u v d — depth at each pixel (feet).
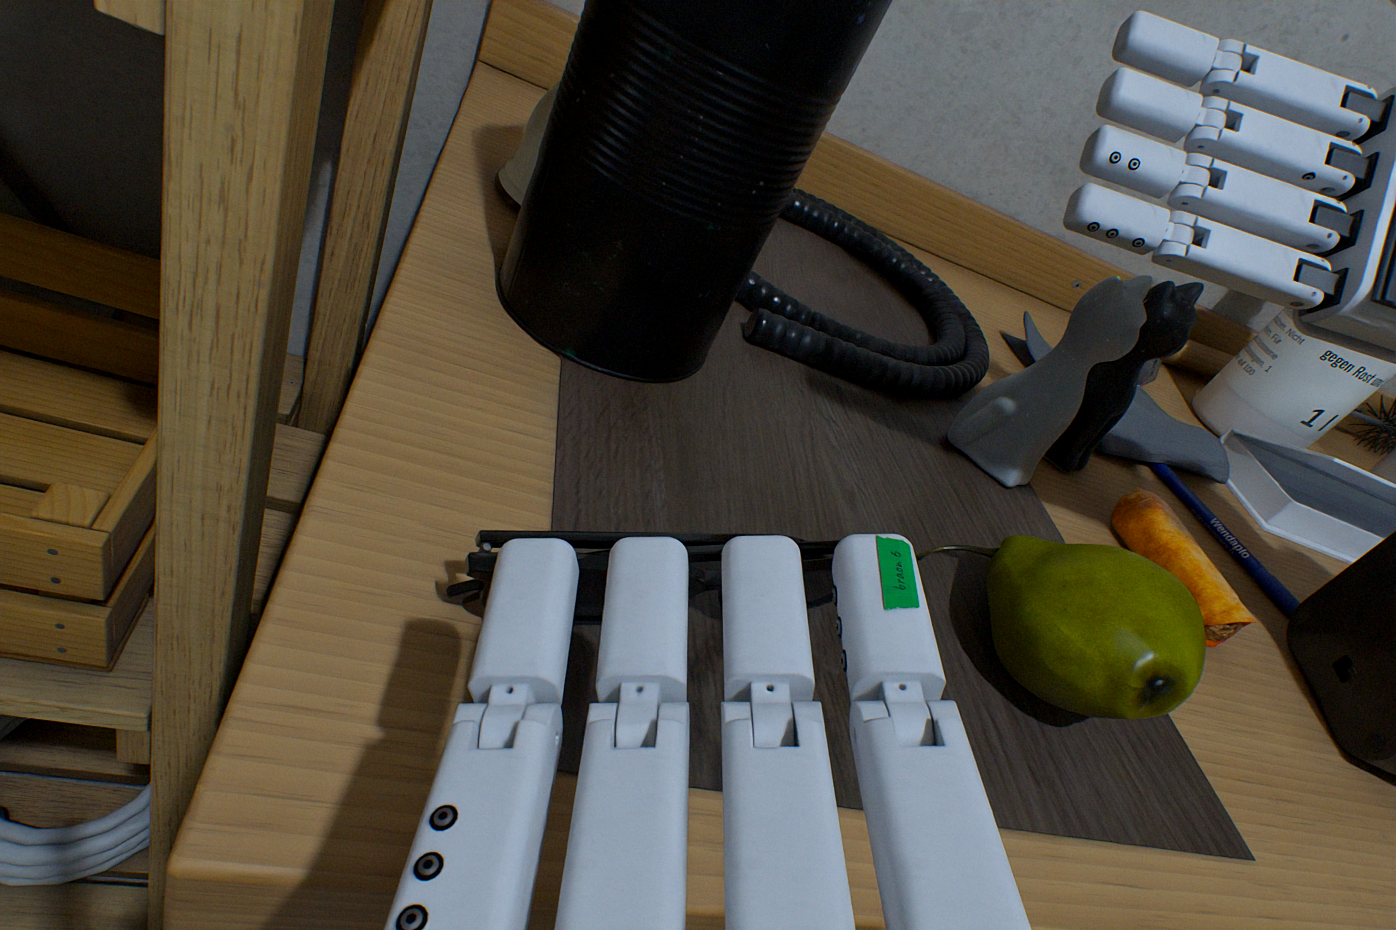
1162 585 0.872
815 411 1.253
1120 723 0.999
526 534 0.669
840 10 0.827
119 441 1.768
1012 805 0.819
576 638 0.739
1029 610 0.887
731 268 1.032
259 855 0.514
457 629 0.698
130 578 1.397
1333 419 1.970
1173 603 0.857
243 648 1.510
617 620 0.420
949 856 0.316
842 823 0.721
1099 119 2.055
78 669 1.438
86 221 1.995
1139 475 1.657
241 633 1.430
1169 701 0.833
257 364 0.973
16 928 2.243
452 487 0.817
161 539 1.148
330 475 0.762
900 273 1.832
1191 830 0.909
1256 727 1.136
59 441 1.706
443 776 0.353
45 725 2.626
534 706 0.393
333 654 0.633
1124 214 0.827
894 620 0.415
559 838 0.603
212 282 0.897
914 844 0.320
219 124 0.788
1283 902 0.893
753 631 0.412
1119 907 0.787
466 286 1.099
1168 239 0.837
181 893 0.508
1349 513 2.041
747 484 1.032
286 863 0.517
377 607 0.680
